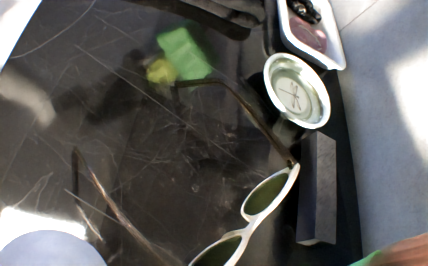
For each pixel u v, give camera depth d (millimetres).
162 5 313
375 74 376
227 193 261
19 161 188
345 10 459
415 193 285
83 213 198
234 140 288
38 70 218
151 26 293
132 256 203
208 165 263
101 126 229
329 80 417
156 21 299
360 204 347
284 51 388
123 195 217
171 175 242
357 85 402
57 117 213
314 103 356
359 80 400
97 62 248
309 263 275
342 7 467
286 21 375
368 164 353
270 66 332
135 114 247
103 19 268
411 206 285
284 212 284
